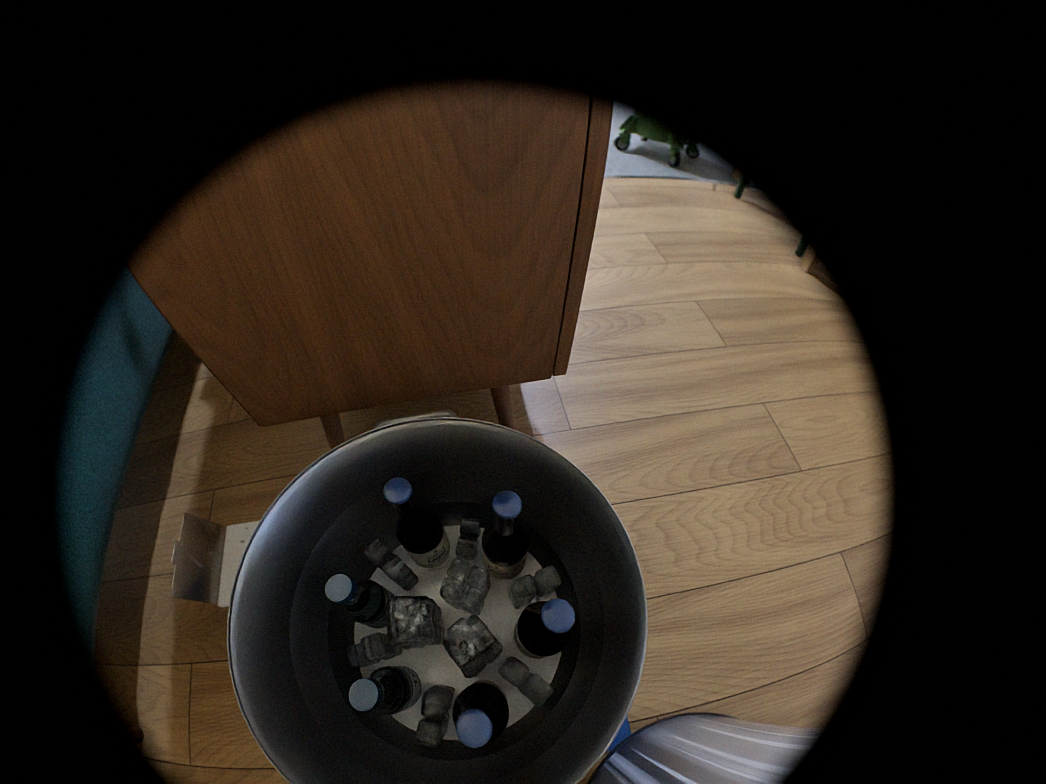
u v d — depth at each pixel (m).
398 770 0.339
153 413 0.778
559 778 0.254
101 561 0.456
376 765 0.334
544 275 0.339
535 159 0.245
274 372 0.393
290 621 0.391
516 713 0.468
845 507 0.571
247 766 0.466
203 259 0.268
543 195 0.271
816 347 0.739
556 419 0.687
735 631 0.505
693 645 0.503
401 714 0.476
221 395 0.780
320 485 0.390
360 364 0.405
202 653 0.540
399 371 0.424
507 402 0.590
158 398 0.798
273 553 0.364
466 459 0.435
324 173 0.233
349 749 0.338
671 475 0.622
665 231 0.957
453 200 0.267
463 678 0.491
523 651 0.444
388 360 0.407
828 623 0.493
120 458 0.513
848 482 0.591
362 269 0.308
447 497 0.515
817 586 0.519
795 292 0.828
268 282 0.301
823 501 0.579
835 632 0.485
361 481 0.428
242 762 0.468
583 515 0.375
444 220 0.281
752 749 0.266
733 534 0.569
